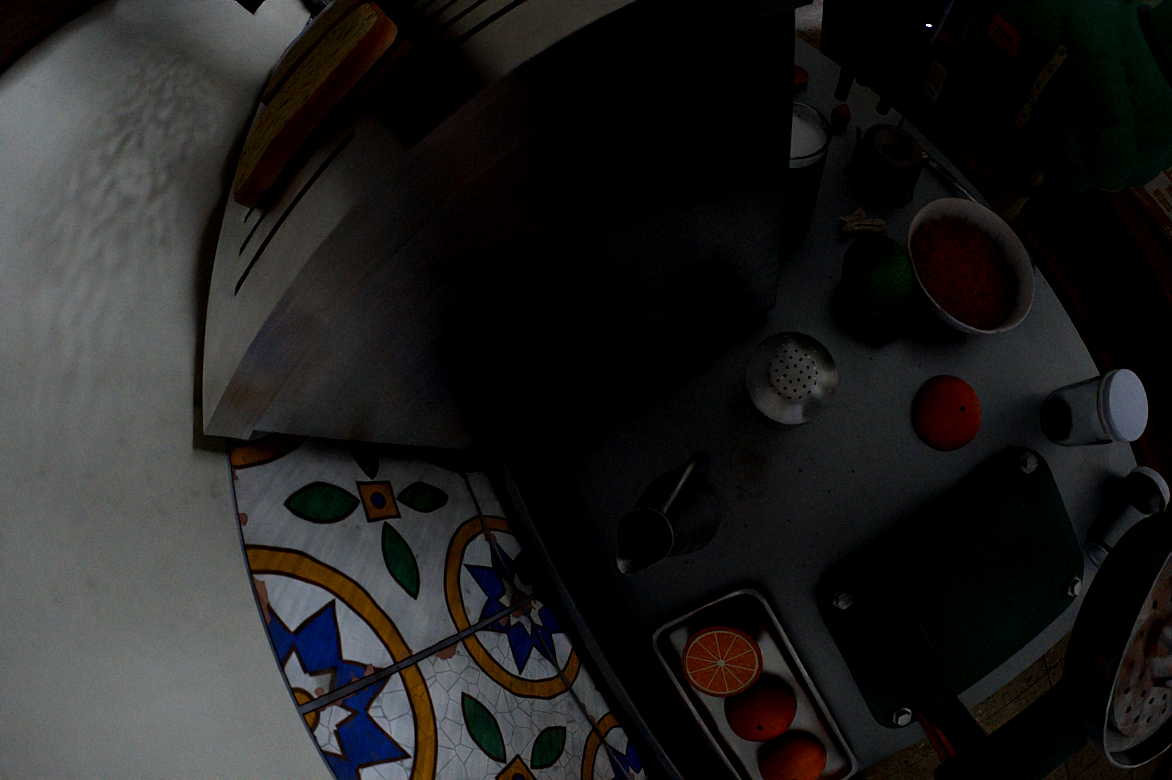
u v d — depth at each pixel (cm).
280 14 25.2
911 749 92.8
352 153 8.7
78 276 5.3
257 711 8.3
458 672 19.5
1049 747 9.1
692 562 36.0
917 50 17.4
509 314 17.0
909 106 109.3
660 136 12.0
